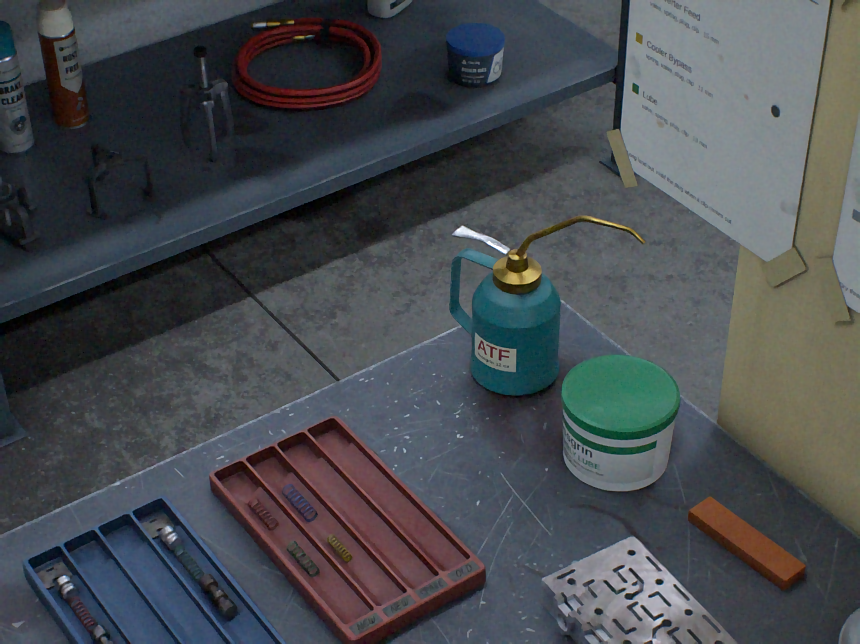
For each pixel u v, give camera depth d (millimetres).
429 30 3319
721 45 1238
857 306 1220
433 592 1257
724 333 2907
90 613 1262
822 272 1237
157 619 1251
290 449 1402
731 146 1272
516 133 3425
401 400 1455
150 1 3267
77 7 3178
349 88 3079
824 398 1296
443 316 2956
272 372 2842
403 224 3178
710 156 1298
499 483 1372
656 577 1249
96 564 1303
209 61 3235
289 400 2785
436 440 1414
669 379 1360
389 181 3294
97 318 2965
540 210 3208
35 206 2855
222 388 2812
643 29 1308
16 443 2712
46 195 2881
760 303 1318
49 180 2917
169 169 2940
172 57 3249
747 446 1406
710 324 2927
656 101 1329
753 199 1274
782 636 1242
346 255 3103
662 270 3053
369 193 3262
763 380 1352
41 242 2764
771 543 1299
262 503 1350
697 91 1281
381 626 1234
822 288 1248
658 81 1317
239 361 2866
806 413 1322
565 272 3052
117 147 2998
